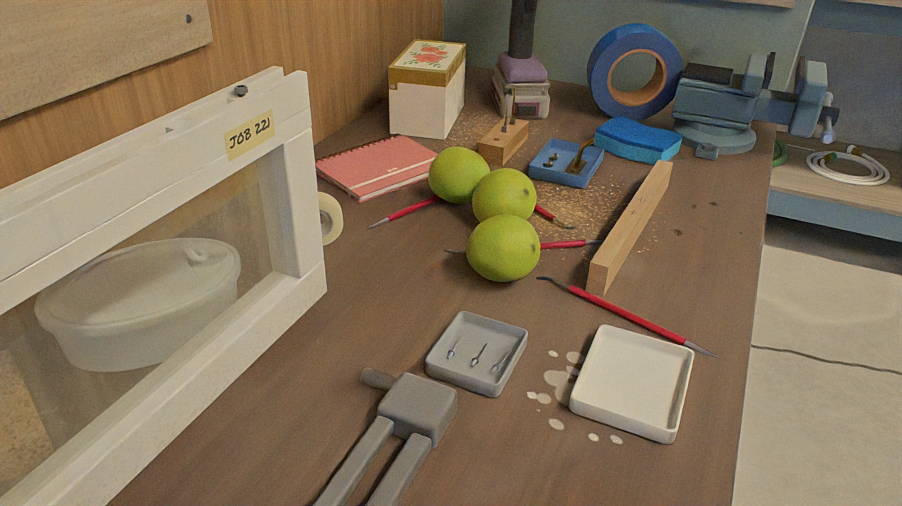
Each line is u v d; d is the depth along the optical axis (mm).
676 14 1034
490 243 614
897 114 2496
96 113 592
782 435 1675
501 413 512
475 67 1201
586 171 854
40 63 521
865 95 2508
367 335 584
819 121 886
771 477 1567
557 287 650
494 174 705
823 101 929
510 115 994
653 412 512
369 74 1008
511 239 612
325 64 896
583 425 505
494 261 614
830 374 1865
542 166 863
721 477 468
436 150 905
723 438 498
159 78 647
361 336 583
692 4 1018
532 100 985
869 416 1737
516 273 622
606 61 961
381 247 701
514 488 456
